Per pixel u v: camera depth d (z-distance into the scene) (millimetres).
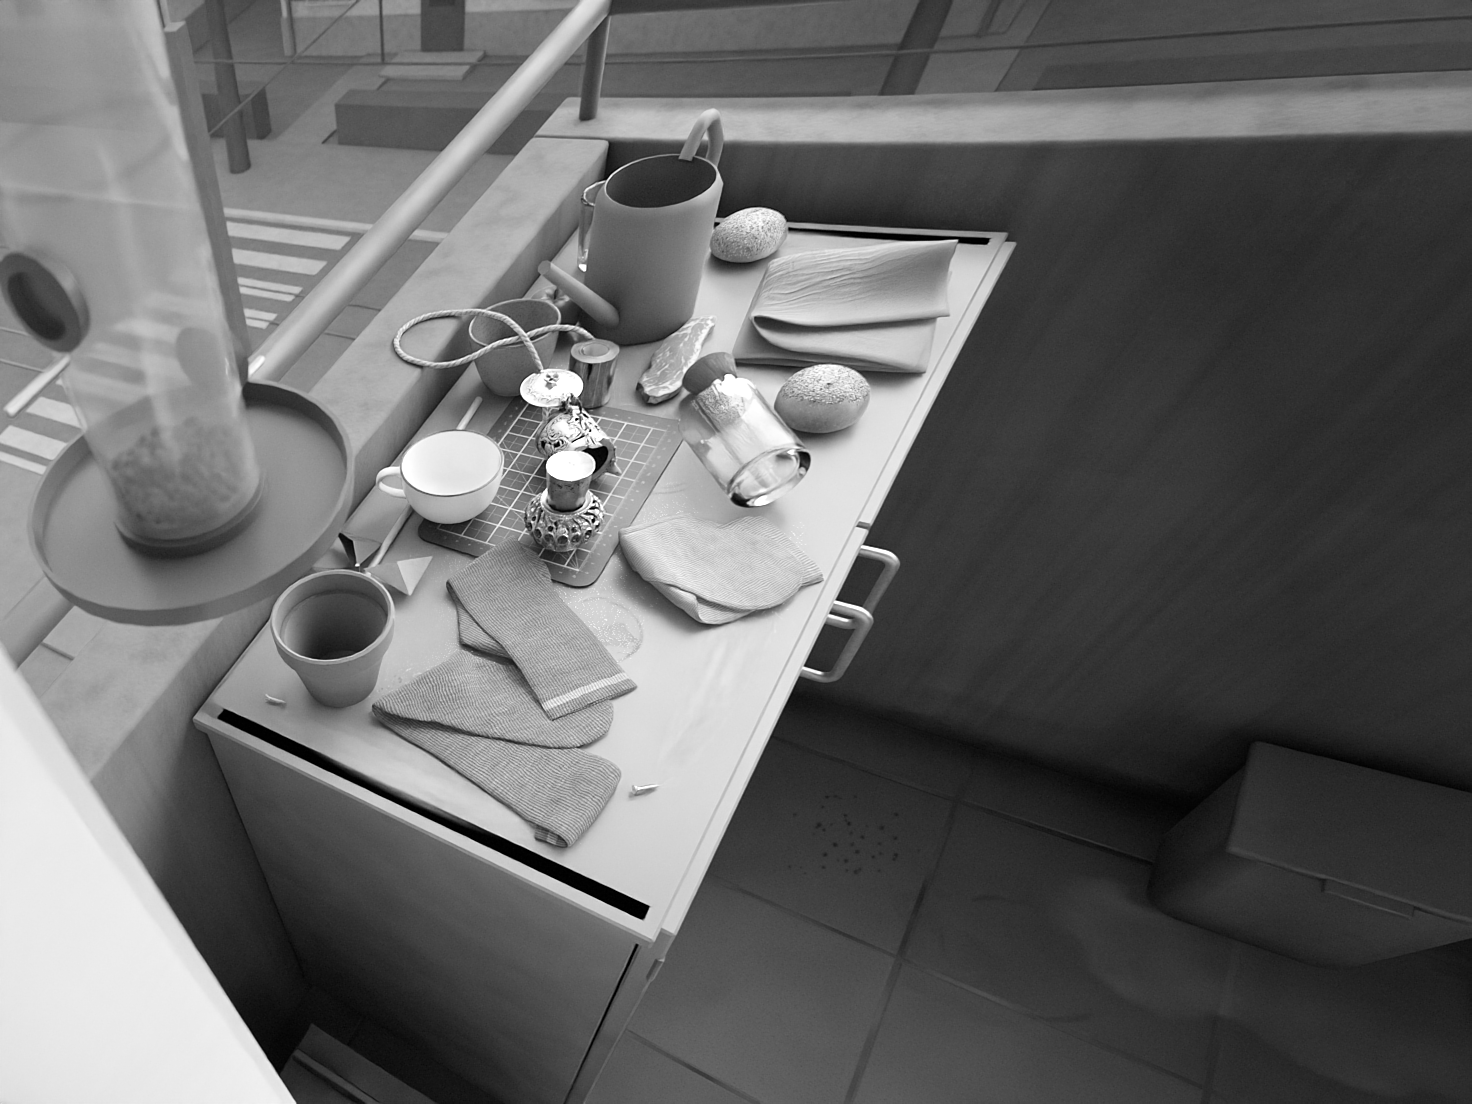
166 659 781
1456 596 993
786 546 759
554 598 789
